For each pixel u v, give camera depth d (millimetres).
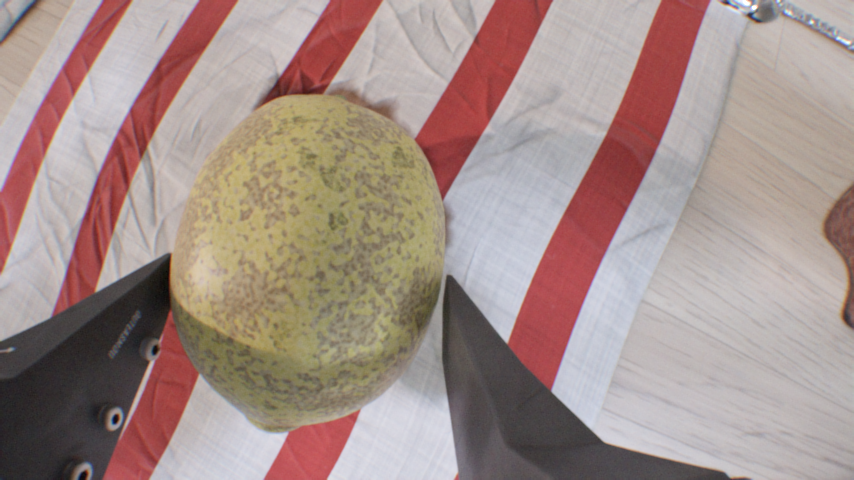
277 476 149
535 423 68
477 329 93
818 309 152
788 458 145
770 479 144
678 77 164
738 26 167
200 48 171
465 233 159
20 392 61
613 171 160
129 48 173
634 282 154
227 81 168
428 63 167
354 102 166
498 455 67
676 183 159
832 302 152
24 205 165
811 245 155
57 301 159
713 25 167
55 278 160
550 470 51
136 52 172
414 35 169
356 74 167
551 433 66
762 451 146
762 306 153
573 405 150
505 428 67
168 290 110
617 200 158
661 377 151
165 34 173
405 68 167
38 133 169
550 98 164
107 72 172
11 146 168
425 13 170
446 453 149
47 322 75
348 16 170
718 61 164
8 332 157
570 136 162
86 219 163
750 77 165
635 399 151
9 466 60
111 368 86
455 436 96
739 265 155
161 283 106
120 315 89
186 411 152
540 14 169
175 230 161
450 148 163
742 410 148
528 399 74
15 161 167
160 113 168
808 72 165
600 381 151
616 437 149
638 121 162
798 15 165
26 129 169
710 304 154
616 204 158
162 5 175
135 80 170
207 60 170
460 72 166
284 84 167
